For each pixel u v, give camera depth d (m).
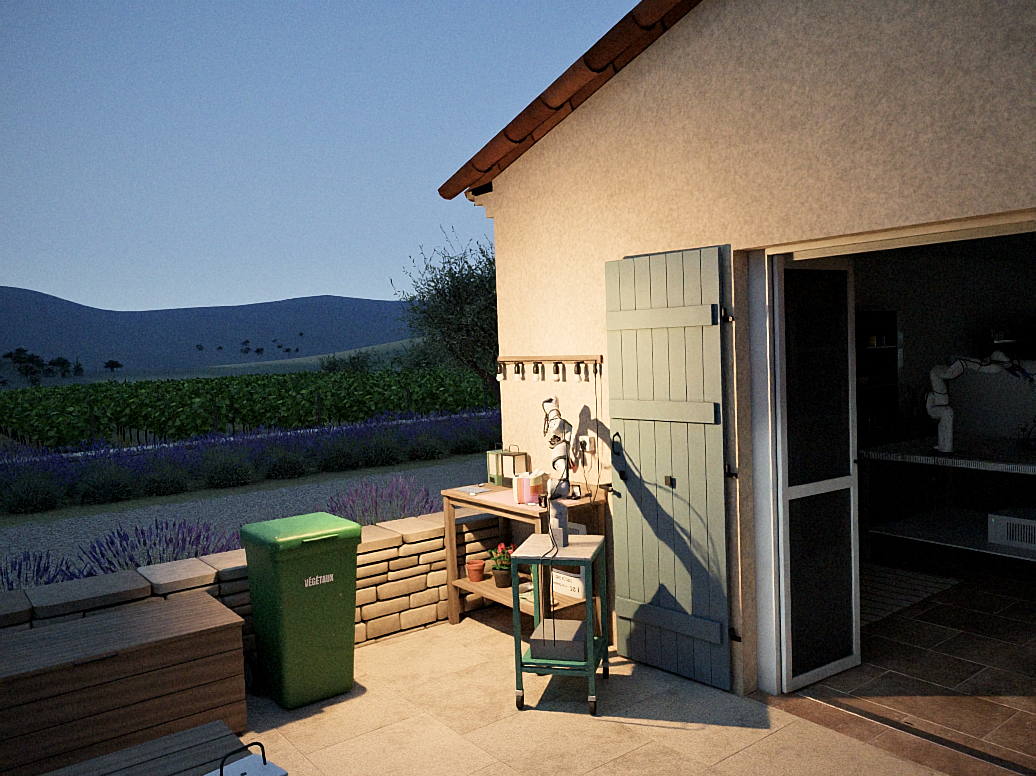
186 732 2.164
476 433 14.292
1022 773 3.142
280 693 3.939
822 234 3.443
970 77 2.940
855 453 4.151
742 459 3.886
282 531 3.899
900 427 7.188
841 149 3.351
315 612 3.958
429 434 12.902
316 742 3.618
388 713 3.880
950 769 3.199
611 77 4.446
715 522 3.932
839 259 4.045
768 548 3.890
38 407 20.504
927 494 7.788
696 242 3.980
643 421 4.219
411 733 3.669
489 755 3.445
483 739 3.588
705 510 3.970
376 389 23.174
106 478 10.073
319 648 3.989
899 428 7.117
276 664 3.939
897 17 3.135
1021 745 3.361
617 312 4.273
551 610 4.437
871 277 7.606
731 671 3.947
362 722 3.796
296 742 3.626
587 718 3.750
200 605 3.905
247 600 4.349
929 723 3.579
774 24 3.562
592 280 4.585
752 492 3.939
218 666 3.624
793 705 3.802
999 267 9.315
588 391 4.670
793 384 3.893
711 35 3.832
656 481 4.186
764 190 3.655
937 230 3.172
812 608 4.159
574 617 4.895
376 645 4.780
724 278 3.860
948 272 8.550
